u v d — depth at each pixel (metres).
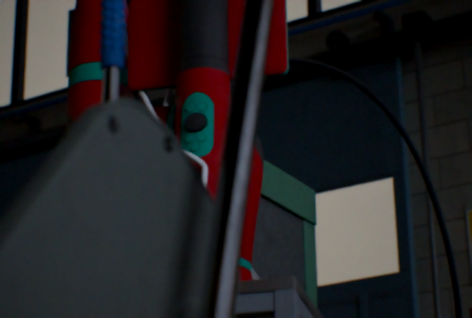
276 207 2.739
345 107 7.827
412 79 7.810
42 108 9.441
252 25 0.884
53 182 0.720
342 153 7.733
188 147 1.852
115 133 0.788
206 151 1.844
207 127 1.862
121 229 0.772
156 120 0.834
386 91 7.705
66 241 0.721
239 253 0.787
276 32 1.962
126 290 0.764
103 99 1.003
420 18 7.500
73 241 0.727
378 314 7.264
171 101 8.567
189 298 0.823
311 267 2.813
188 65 1.915
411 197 7.558
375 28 8.075
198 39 1.926
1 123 9.623
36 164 9.083
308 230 2.838
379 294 7.299
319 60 8.019
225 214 0.796
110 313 0.744
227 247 0.782
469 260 7.234
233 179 0.810
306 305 1.624
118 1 1.033
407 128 7.720
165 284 0.803
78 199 0.739
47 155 9.053
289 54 8.375
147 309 0.780
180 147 0.853
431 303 7.276
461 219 7.340
